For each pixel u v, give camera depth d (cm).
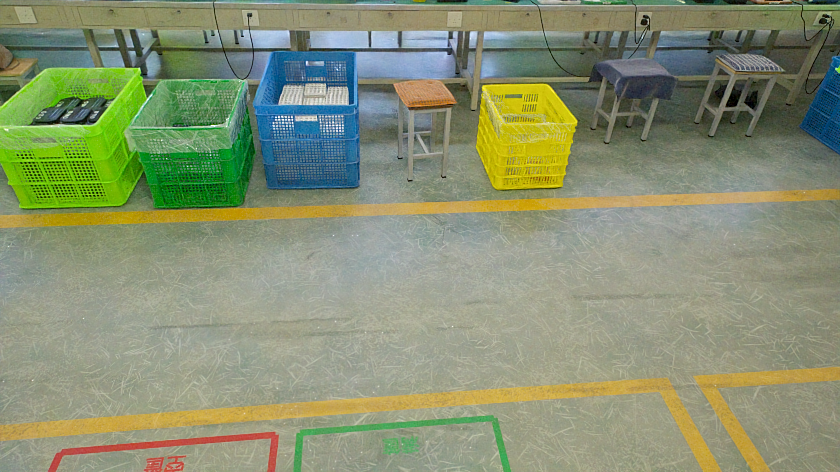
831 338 227.9
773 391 205.4
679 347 220.8
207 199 283.1
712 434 189.9
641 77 329.8
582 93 423.5
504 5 334.3
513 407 195.4
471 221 284.4
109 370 202.2
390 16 330.8
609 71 341.1
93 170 277.7
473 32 533.9
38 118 282.5
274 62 334.2
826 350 222.6
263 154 289.1
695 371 211.4
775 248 275.2
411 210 290.3
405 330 222.6
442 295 239.7
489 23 339.6
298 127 279.7
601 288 247.0
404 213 287.9
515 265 257.6
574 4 341.6
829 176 334.1
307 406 192.7
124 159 288.0
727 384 207.0
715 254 269.6
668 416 194.9
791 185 324.3
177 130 257.9
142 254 254.4
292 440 182.2
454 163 331.4
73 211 279.0
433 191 305.9
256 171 316.0
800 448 187.1
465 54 410.5
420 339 219.1
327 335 219.1
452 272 252.0
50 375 199.7
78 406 189.9
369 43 478.3
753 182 325.6
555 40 523.0
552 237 275.9
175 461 175.2
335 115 277.4
